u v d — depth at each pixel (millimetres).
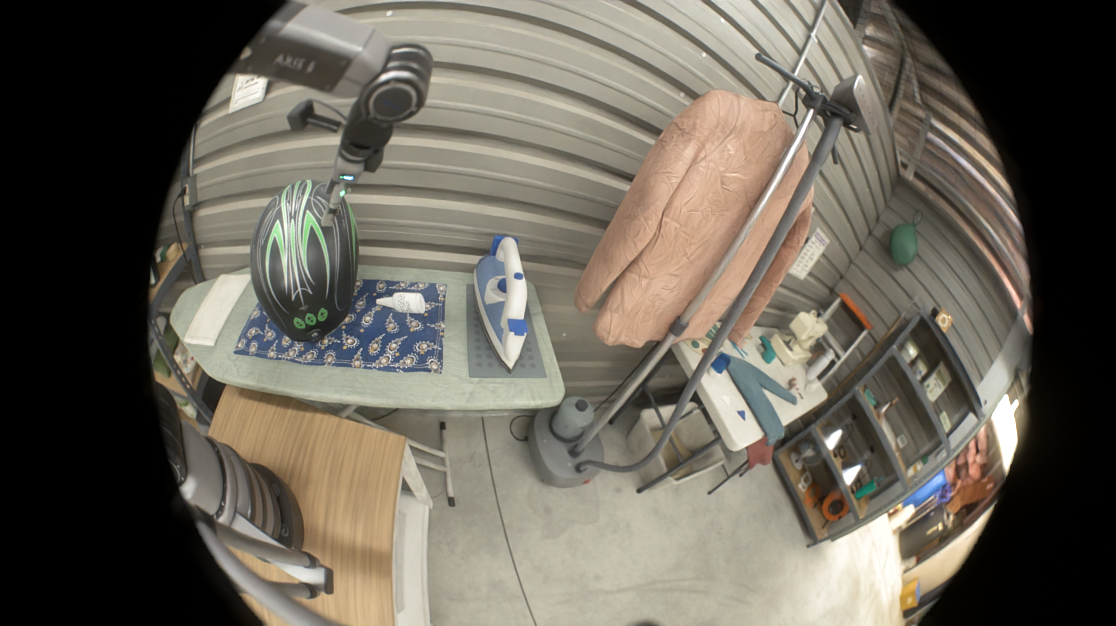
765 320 1582
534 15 330
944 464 560
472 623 565
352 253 362
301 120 103
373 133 155
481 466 1118
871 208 1139
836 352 1686
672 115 592
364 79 98
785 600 856
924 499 1231
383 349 433
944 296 779
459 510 927
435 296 581
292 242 235
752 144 389
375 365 403
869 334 1423
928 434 797
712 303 714
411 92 132
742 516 1343
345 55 67
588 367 1293
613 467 982
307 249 259
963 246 547
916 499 1359
